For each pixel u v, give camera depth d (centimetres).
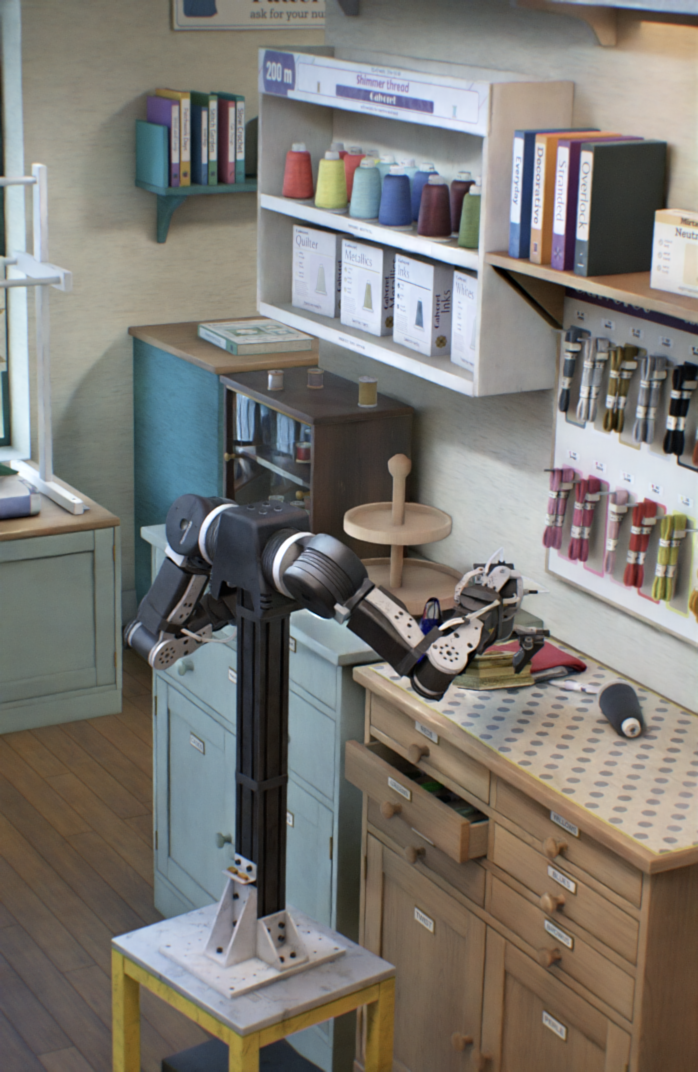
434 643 308.0
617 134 343.4
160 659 339.8
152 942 347.6
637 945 302.2
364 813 371.6
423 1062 365.2
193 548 330.8
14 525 544.3
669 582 341.8
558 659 362.6
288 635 328.7
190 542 331.2
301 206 412.1
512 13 370.1
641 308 344.5
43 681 555.5
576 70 355.5
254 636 327.0
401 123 406.5
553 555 376.6
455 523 409.3
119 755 541.9
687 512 340.6
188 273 618.1
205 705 422.5
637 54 340.3
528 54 367.4
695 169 331.1
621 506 353.5
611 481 358.1
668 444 336.1
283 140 426.0
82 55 583.6
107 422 618.4
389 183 385.1
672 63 332.8
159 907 458.4
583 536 361.6
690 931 303.9
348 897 382.6
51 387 606.5
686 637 345.2
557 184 336.1
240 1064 324.1
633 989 304.4
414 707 347.5
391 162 402.4
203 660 420.4
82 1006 419.3
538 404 378.5
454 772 341.8
